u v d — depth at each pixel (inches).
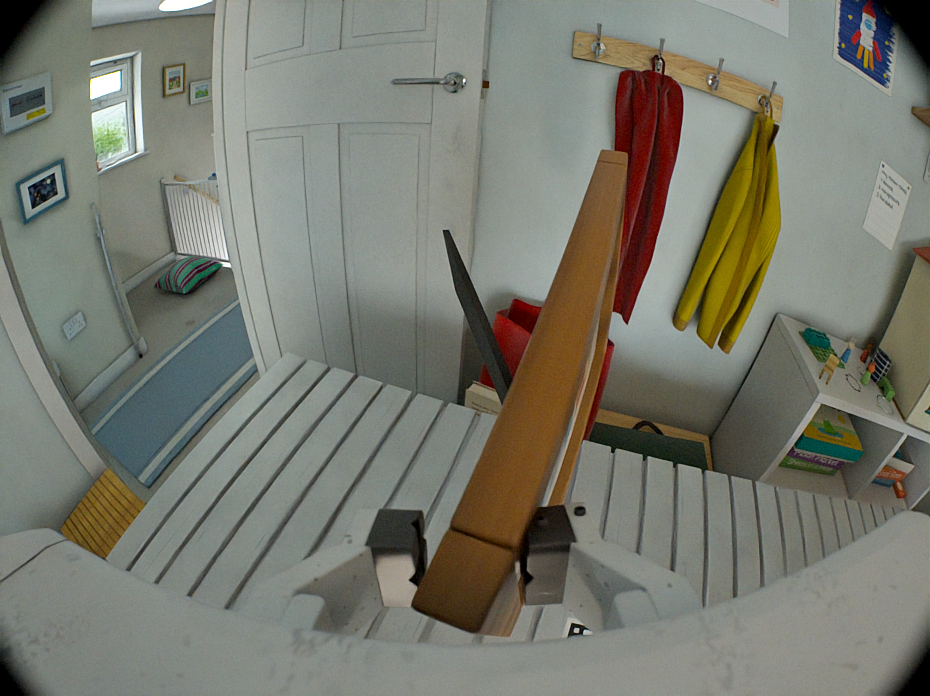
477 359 49.10
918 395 17.25
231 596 13.62
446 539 2.80
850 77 14.76
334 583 2.48
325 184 37.27
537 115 30.85
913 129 12.94
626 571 2.27
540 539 2.84
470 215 34.85
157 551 14.19
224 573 14.37
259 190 40.19
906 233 19.30
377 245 39.91
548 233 37.33
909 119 12.69
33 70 20.88
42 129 29.52
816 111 19.23
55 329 47.84
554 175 33.77
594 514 18.73
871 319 26.59
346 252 41.80
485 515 2.88
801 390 24.95
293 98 32.13
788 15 14.63
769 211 24.27
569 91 28.54
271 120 34.22
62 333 49.92
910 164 15.22
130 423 57.74
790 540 16.05
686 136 27.08
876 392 22.28
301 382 25.10
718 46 20.49
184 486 17.65
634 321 39.40
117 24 47.28
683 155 28.23
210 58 90.55
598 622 2.47
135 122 78.75
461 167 32.39
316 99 31.72
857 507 16.70
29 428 19.74
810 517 17.03
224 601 13.25
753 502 18.63
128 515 26.34
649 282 36.45
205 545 15.26
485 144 34.03
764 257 26.58
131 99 72.94
